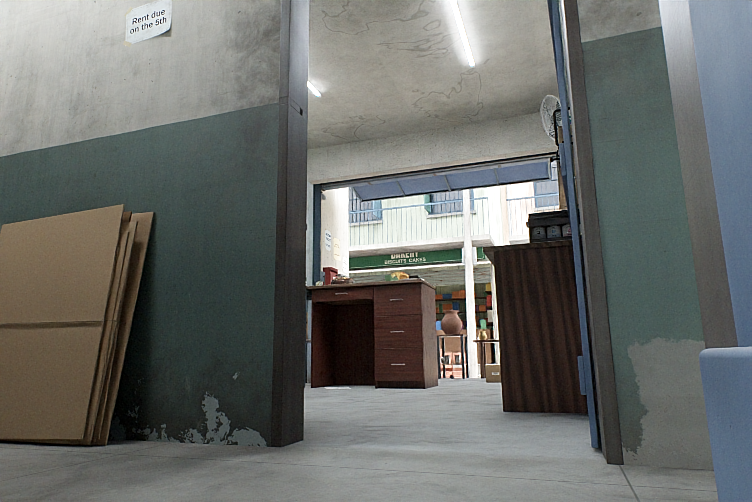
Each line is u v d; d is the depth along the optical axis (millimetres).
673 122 1257
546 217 2414
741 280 164
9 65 2159
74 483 1052
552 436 1589
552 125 4580
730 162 166
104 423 1545
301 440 1557
